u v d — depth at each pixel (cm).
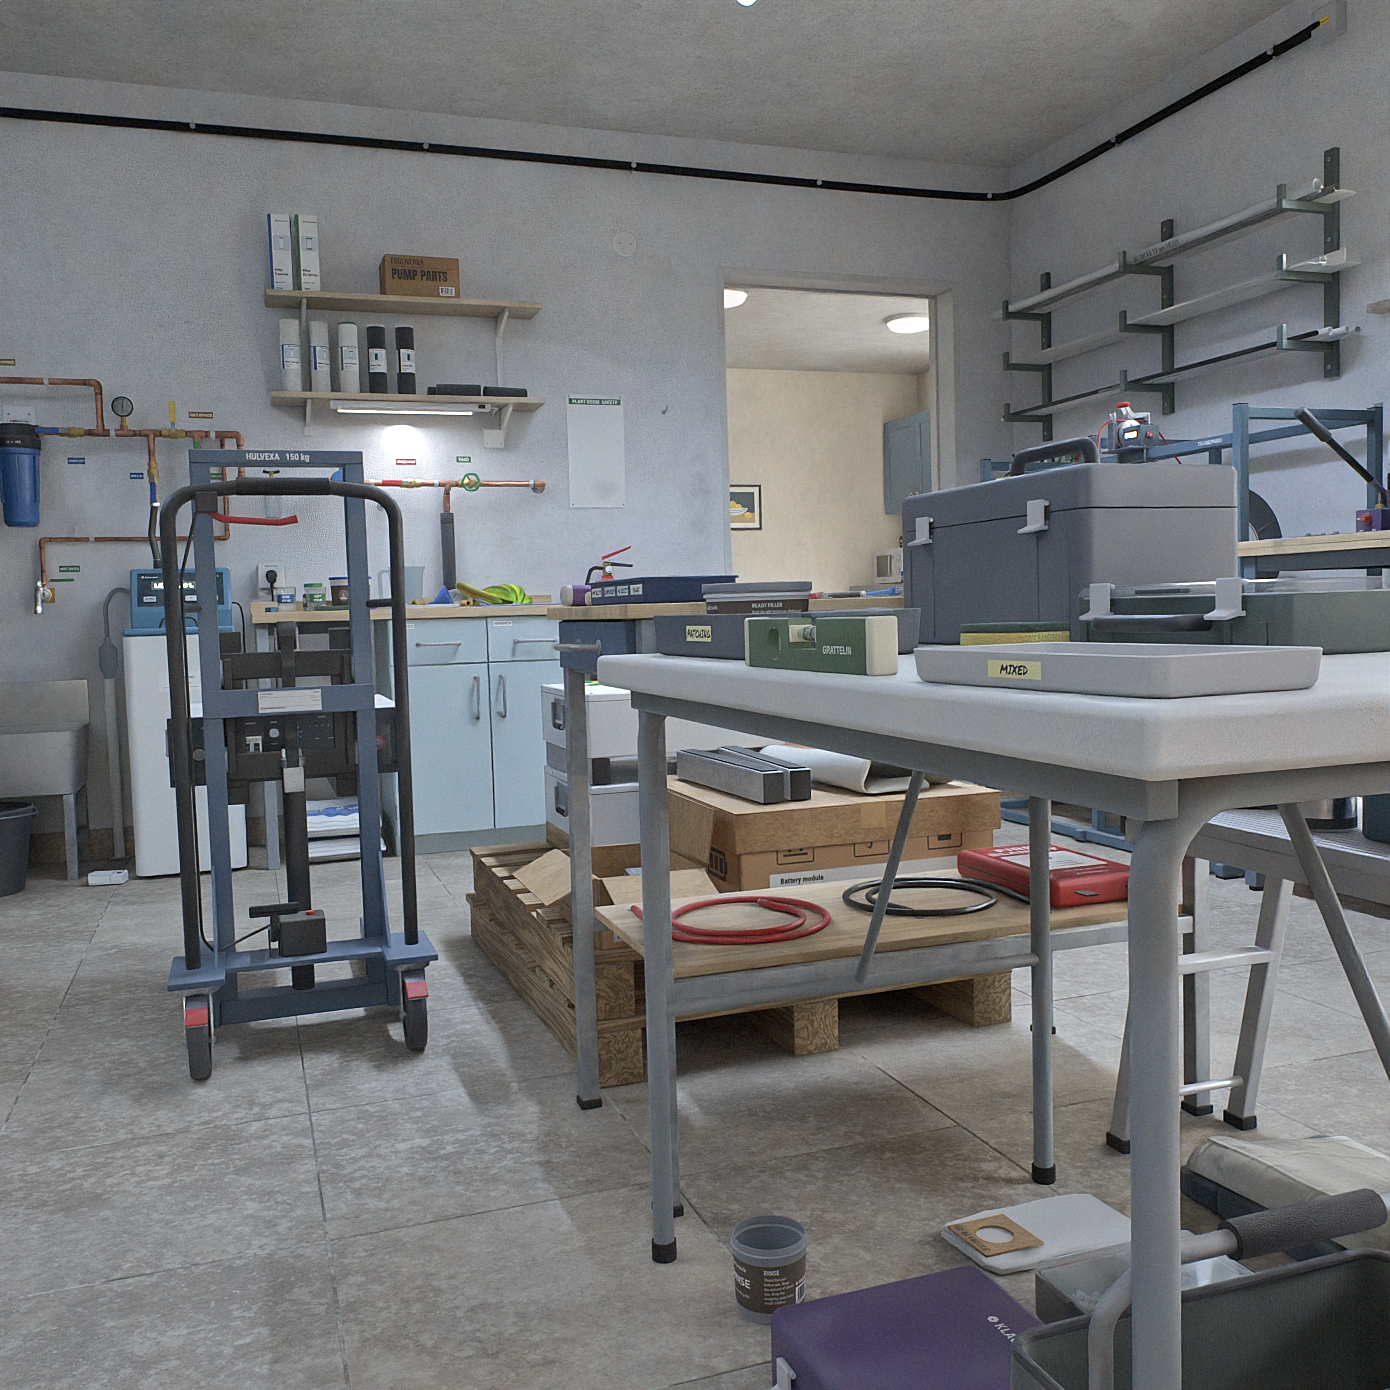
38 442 413.8
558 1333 139.7
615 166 479.2
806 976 170.5
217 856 237.7
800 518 991.9
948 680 81.1
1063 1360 99.1
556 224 476.6
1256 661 66.1
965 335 535.4
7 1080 223.1
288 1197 174.6
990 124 487.3
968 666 78.7
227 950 239.1
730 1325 140.2
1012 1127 190.5
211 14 380.5
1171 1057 67.1
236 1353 137.7
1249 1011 184.4
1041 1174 171.5
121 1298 149.6
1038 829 168.7
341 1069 223.6
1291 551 316.0
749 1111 199.5
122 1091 216.2
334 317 452.2
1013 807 474.4
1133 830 168.9
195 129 430.9
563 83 437.8
